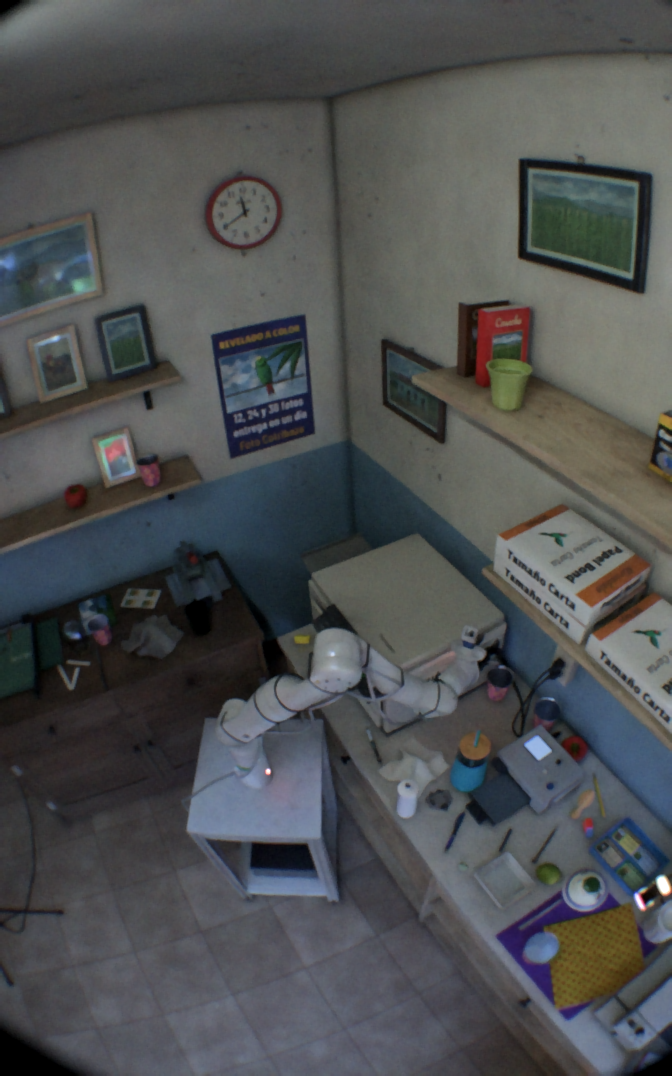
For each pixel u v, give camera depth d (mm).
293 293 1868
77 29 439
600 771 1383
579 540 1143
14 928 1478
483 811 1301
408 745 1527
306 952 1565
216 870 1849
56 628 1883
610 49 626
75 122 1112
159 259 1571
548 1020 862
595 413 1075
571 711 1498
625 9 414
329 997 1406
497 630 1541
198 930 1620
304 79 1133
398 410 1846
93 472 1837
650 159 723
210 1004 1356
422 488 1908
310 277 1864
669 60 561
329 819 1913
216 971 1478
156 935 1581
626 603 1073
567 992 860
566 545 1132
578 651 1026
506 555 1171
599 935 973
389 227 1534
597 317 1009
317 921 1676
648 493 830
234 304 1785
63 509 1748
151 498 1794
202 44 674
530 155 963
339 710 1644
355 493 2446
